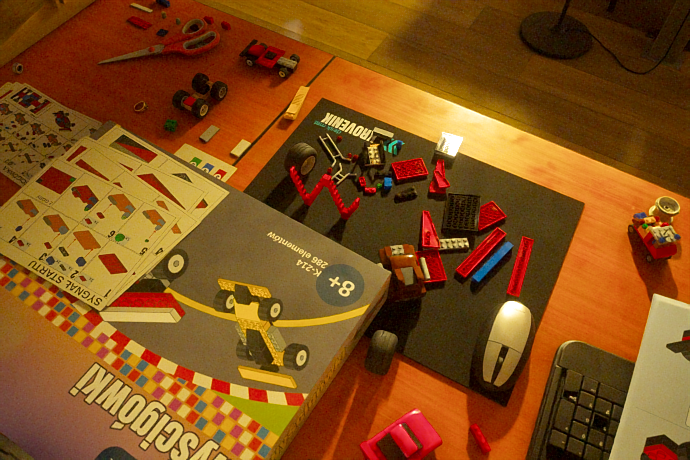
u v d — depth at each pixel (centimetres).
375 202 83.0
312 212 81.7
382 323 72.0
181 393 59.6
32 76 97.5
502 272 76.7
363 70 99.9
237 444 56.8
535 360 69.9
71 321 64.0
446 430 64.9
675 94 208.8
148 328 63.7
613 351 70.8
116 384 60.0
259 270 68.2
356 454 63.2
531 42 220.7
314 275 67.9
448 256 77.9
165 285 66.8
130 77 97.8
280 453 61.2
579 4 239.8
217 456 56.1
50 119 91.5
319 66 100.3
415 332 71.4
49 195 73.7
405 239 79.4
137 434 57.2
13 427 57.3
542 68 215.2
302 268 68.4
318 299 66.1
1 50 97.1
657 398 63.3
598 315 73.6
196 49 99.8
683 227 82.0
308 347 62.8
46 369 60.8
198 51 100.0
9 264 68.0
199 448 56.5
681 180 184.8
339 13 232.0
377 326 71.8
